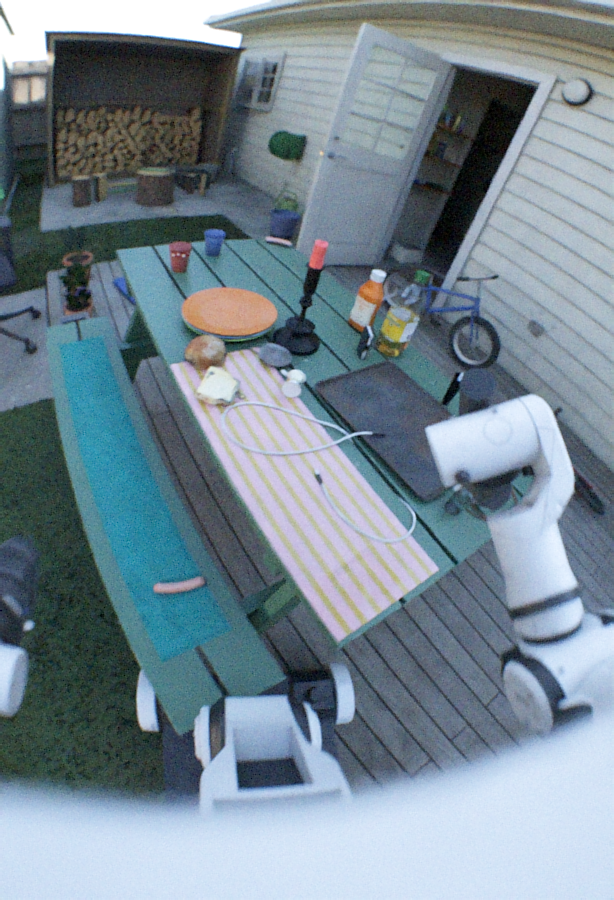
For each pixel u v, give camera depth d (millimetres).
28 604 310
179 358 863
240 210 3721
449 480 352
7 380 1430
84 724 747
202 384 782
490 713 1113
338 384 959
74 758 667
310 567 617
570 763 52
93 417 997
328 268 3136
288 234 3331
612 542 1867
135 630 677
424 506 776
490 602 1434
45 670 804
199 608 758
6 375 1445
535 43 1548
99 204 3091
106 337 1235
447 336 2872
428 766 937
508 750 1014
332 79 2902
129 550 790
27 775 572
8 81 2246
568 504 1973
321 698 838
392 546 690
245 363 916
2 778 531
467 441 340
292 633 1156
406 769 920
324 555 639
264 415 819
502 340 2710
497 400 2457
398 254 3740
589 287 2070
